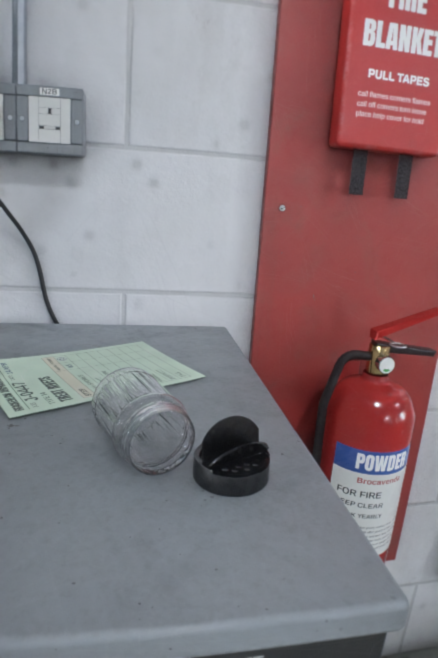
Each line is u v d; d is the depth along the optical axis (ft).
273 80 2.367
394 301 2.794
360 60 2.262
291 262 2.614
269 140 2.426
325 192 2.543
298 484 1.131
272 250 2.576
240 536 0.940
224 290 2.649
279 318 2.690
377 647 0.839
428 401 3.032
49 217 2.380
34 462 1.140
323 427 2.514
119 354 1.935
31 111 2.091
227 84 2.363
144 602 0.766
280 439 1.343
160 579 0.817
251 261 2.632
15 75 2.086
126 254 2.499
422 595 3.599
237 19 2.288
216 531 0.950
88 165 2.348
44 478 1.080
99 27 2.189
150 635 0.715
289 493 1.093
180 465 1.178
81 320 2.549
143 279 2.551
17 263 2.411
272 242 2.564
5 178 2.293
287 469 1.193
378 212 2.628
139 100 2.310
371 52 2.261
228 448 1.129
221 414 1.474
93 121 2.297
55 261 2.443
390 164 2.566
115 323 2.587
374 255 2.692
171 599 0.776
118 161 2.369
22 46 2.061
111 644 0.702
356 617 0.780
